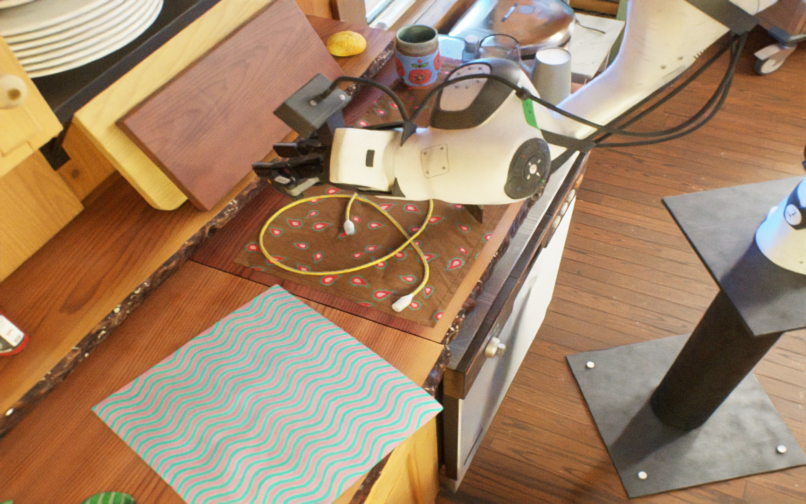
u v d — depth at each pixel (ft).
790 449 5.862
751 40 9.740
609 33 8.637
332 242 3.750
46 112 2.121
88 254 3.604
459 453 4.625
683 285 7.054
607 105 2.546
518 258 3.945
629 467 5.817
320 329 3.387
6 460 3.016
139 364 3.304
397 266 3.623
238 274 3.637
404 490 3.707
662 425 6.046
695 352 5.098
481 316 3.668
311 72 4.263
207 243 3.787
